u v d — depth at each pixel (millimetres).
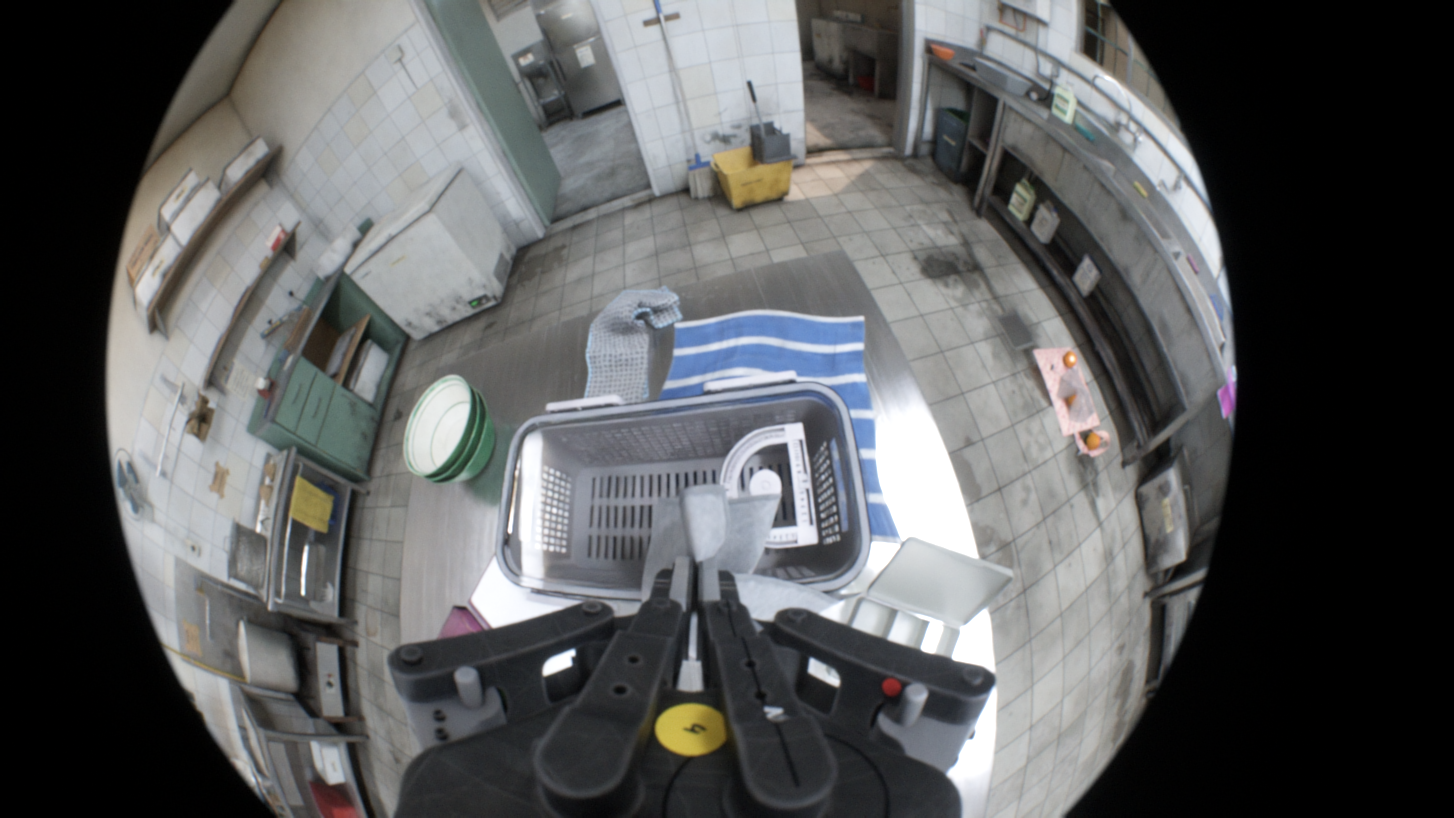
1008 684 469
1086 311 797
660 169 2040
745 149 1791
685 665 271
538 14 2552
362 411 1663
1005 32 654
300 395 1185
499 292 1991
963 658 188
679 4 1162
